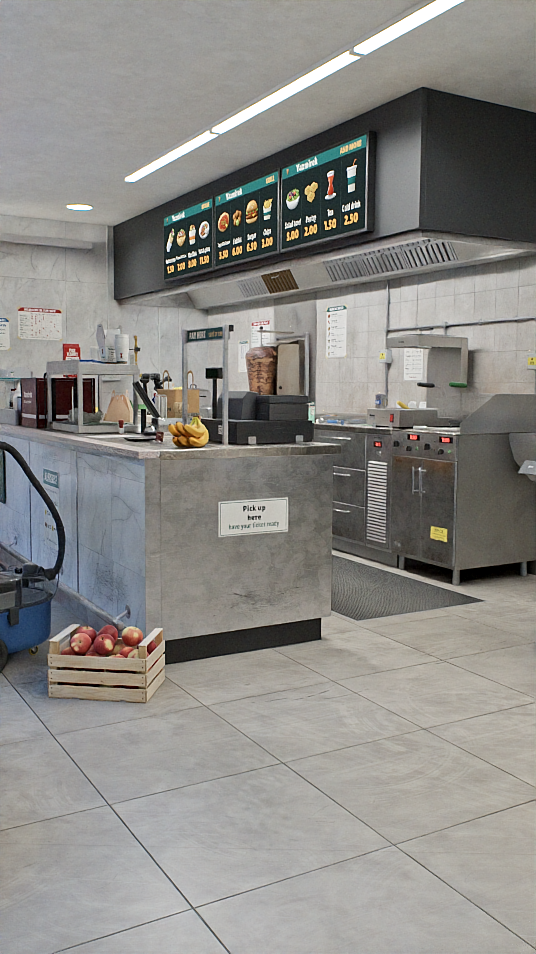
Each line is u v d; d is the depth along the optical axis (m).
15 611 3.536
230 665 3.668
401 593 4.986
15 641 3.574
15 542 5.422
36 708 3.162
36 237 8.348
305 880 2.073
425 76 4.501
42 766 2.681
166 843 2.236
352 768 2.685
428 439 5.263
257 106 4.850
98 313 8.801
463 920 1.922
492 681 3.494
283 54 4.219
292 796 2.498
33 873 2.093
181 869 2.116
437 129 4.727
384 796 2.503
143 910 1.949
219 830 2.303
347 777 2.623
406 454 5.451
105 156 6.123
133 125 5.389
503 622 4.378
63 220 8.512
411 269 6.167
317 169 5.450
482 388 5.842
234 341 8.900
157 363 9.162
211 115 5.178
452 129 4.778
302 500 3.912
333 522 6.192
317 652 3.858
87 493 4.169
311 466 3.921
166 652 3.660
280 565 3.884
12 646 3.564
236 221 6.403
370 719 3.083
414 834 2.291
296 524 3.907
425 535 5.324
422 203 4.720
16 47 4.159
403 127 4.799
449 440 5.096
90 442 4.024
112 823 2.335
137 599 3.648
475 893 2.025
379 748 2.836
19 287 8.392
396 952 1.811
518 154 5.033
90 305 8.753
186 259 7.182
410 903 1.984
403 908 1.965
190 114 5.162
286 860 2.160
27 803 2.443
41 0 3.649
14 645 3.571
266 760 2.737
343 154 5.202
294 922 1.910
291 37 4.013
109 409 5.548
